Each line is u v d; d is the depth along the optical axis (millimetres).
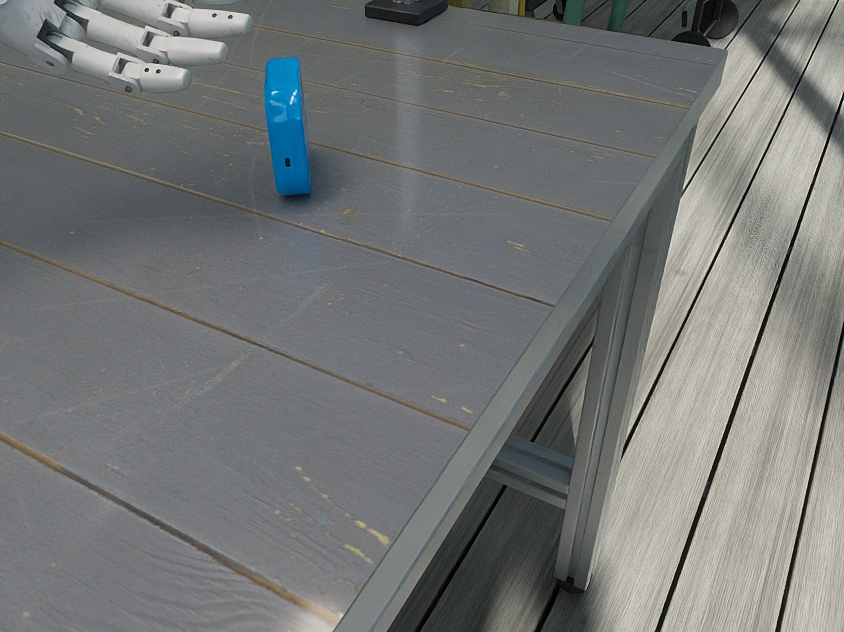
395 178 486
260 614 253
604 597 1111
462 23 721
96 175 492
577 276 407
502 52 660
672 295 1676
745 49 2861
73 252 423
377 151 515
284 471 300
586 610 1095
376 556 270
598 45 672
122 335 366
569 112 562
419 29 709
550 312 380
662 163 535
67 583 263
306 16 742
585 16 3179
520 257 415
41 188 479
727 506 1235
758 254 1798
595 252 429
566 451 1329
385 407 327
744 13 3192
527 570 1147
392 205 460
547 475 1002
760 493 1255
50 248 426
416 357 352
